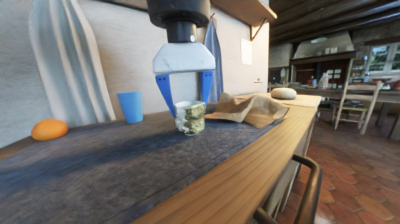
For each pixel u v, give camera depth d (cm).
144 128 25.8
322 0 159.6
